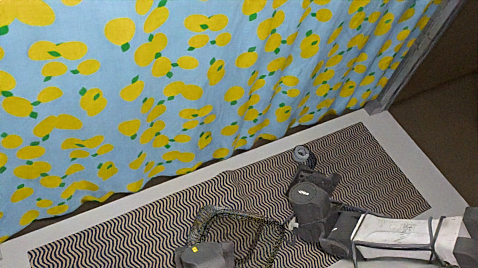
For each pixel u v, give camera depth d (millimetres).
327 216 737
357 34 961
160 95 785
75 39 574
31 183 794
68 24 549
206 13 655
